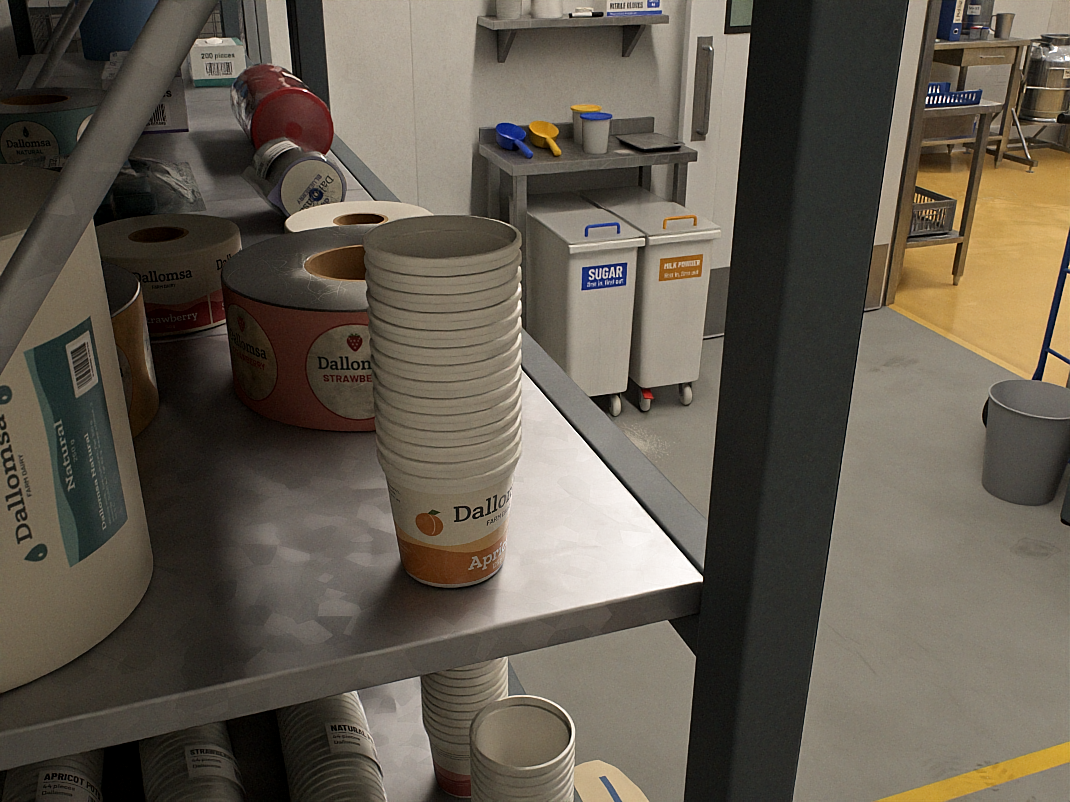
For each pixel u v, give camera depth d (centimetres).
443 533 49.7
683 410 401.3
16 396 41.1
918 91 463.6
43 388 42.1
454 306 44.5
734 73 418.8
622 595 51.1
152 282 79.2
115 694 44.6
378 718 94.8
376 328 46.7
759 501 45.4
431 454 47.3
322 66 156.5
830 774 233.7
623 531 56.3
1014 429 328.6
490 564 51.7
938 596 294.0
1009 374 433.1
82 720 43.5
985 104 492.4
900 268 516.0
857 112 39.1
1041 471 331.4
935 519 330.8
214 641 47.8
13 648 44.1
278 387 66.6
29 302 33.4
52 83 219.6
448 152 412.5
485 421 47.4
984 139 501.9
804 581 48.1
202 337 81.5
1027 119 773.0
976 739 243.7
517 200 383.6
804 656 50.2
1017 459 332.1
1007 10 791.9
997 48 728.5
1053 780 232.3
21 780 79.0
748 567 47.1
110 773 88.7
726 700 51.1
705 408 402.9
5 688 44.5
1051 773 234.2
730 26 414.5
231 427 67.3
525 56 407.5
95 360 45.1
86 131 32.2
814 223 40.4
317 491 60.0
